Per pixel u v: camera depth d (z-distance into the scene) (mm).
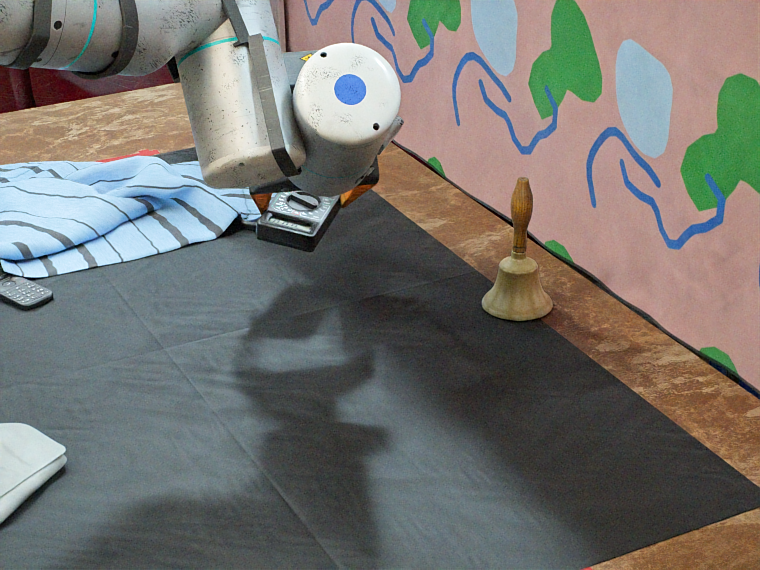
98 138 2268
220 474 1471
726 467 1470
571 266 3857
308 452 1504
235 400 1593
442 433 1531
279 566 1342
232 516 1410
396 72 2179
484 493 1437
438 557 1350
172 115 2350
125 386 1622
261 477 1466
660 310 1715
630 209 1723
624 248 1751
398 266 1869
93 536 1385
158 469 1481
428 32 2071
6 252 1853
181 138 2264
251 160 1388
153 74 2823
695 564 1338
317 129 1388
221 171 1399
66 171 2119
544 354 1670
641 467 1472
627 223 1734
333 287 1821
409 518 1403
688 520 1394
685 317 1672
